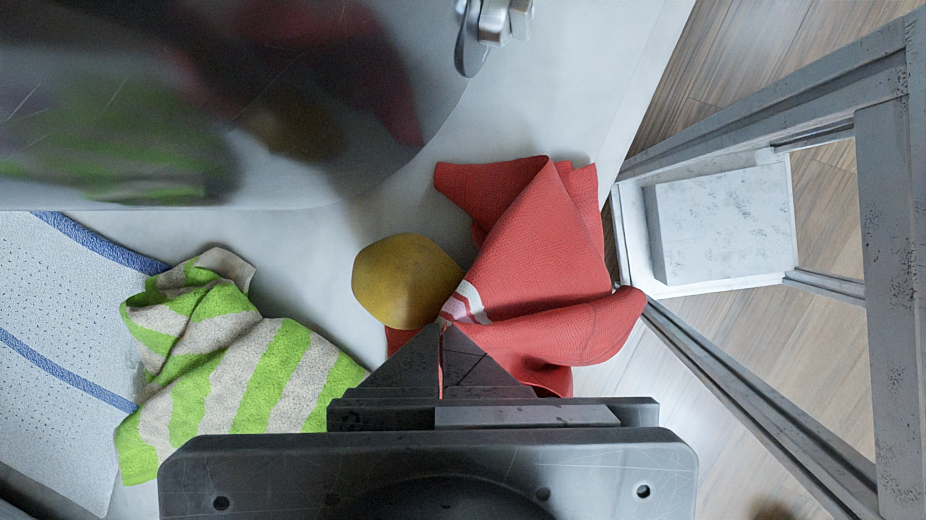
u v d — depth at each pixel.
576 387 1.212
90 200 0.122
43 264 0.346
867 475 0.301
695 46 1.023
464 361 0.133
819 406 1.093
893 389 0.238
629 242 0.981
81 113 0.081
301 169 0.166
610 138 0.252
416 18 0.142
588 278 0.241
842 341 1.060
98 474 0.370
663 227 0.868
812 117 0.266
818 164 1.011
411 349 0.143
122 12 0.069
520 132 0.261
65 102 0.077
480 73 0.260
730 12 0.998
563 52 0.249
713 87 1.029
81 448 0.370
